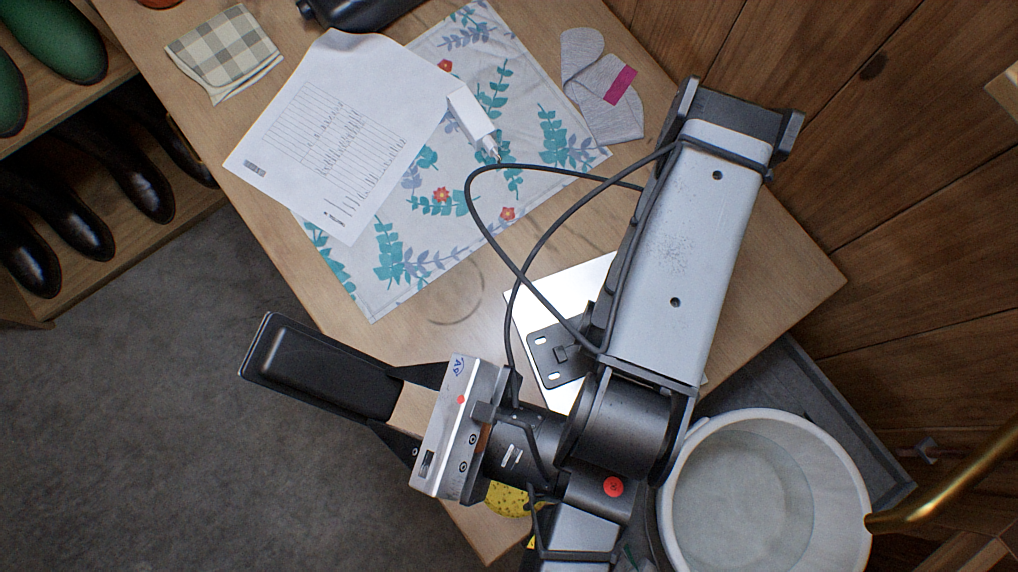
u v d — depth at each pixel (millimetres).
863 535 839
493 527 799
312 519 1661
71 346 1753
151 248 1749
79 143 1511
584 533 416
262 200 885
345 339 846
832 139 742
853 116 693
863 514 844
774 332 847
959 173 623
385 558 1642
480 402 419
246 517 1662
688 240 417
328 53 924
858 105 678
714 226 419
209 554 1644
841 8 620
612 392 388
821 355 1078
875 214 758
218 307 1774
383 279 861
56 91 1226
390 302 854
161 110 1603
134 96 1494
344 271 863
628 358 391
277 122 907
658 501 867
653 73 923
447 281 861
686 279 410
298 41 934
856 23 616
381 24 912
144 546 1648
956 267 701
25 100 1210
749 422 903
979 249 659
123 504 1669
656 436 379
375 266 864
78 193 1767
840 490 886
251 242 1811
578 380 824
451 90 916
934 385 865
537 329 828
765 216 880
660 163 536
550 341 824
